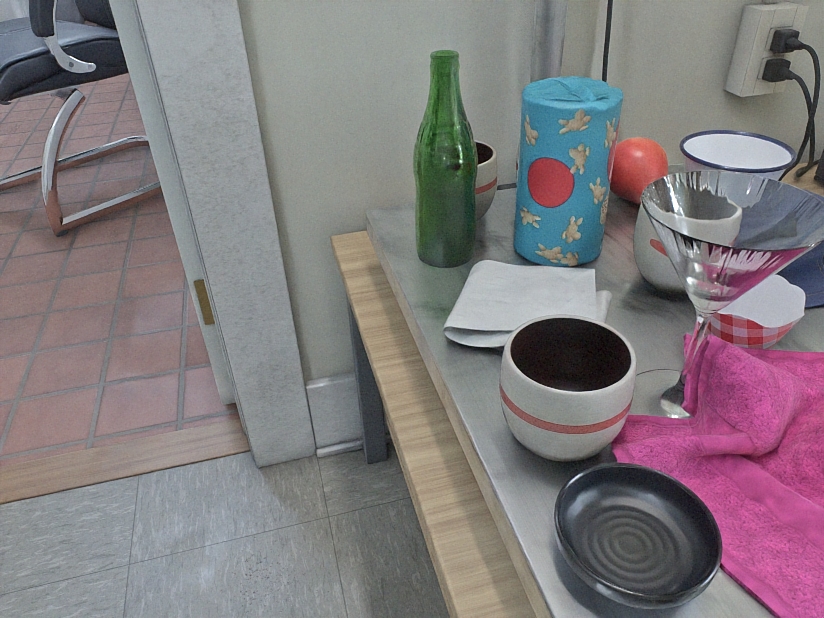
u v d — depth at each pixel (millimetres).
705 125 991
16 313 1540
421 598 913
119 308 1543
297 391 1047
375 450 1101
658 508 411
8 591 943
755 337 517
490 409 500
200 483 1097
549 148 600
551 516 417
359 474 1101
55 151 1773
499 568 474
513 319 551
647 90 931
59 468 1129
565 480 441
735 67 931
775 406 414
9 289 1630
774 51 888
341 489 1076
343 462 1125
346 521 1024
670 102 952
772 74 898
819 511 389
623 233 722
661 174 748
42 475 1117
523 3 817
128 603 922
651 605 345
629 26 871
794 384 432
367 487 1078
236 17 723
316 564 963
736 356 424
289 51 776
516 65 860
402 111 854
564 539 372
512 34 835
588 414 401
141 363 1368
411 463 559
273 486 1086
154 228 1880
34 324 1500
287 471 1112
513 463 454
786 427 441
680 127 981
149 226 1892
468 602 453
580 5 837
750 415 414
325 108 825
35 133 2602
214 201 834
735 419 423
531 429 422
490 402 506
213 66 745
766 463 438
